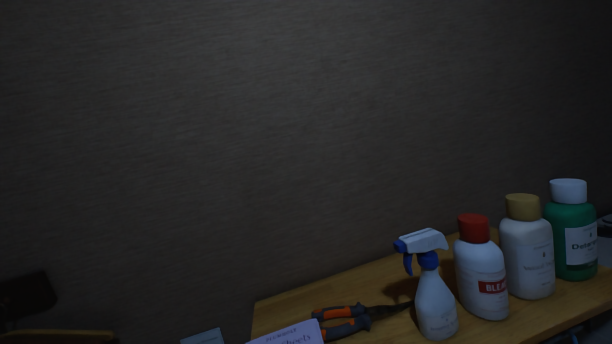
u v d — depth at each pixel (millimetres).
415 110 575
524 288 377
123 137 455
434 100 582
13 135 420
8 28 401
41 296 445
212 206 505
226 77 480
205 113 480
